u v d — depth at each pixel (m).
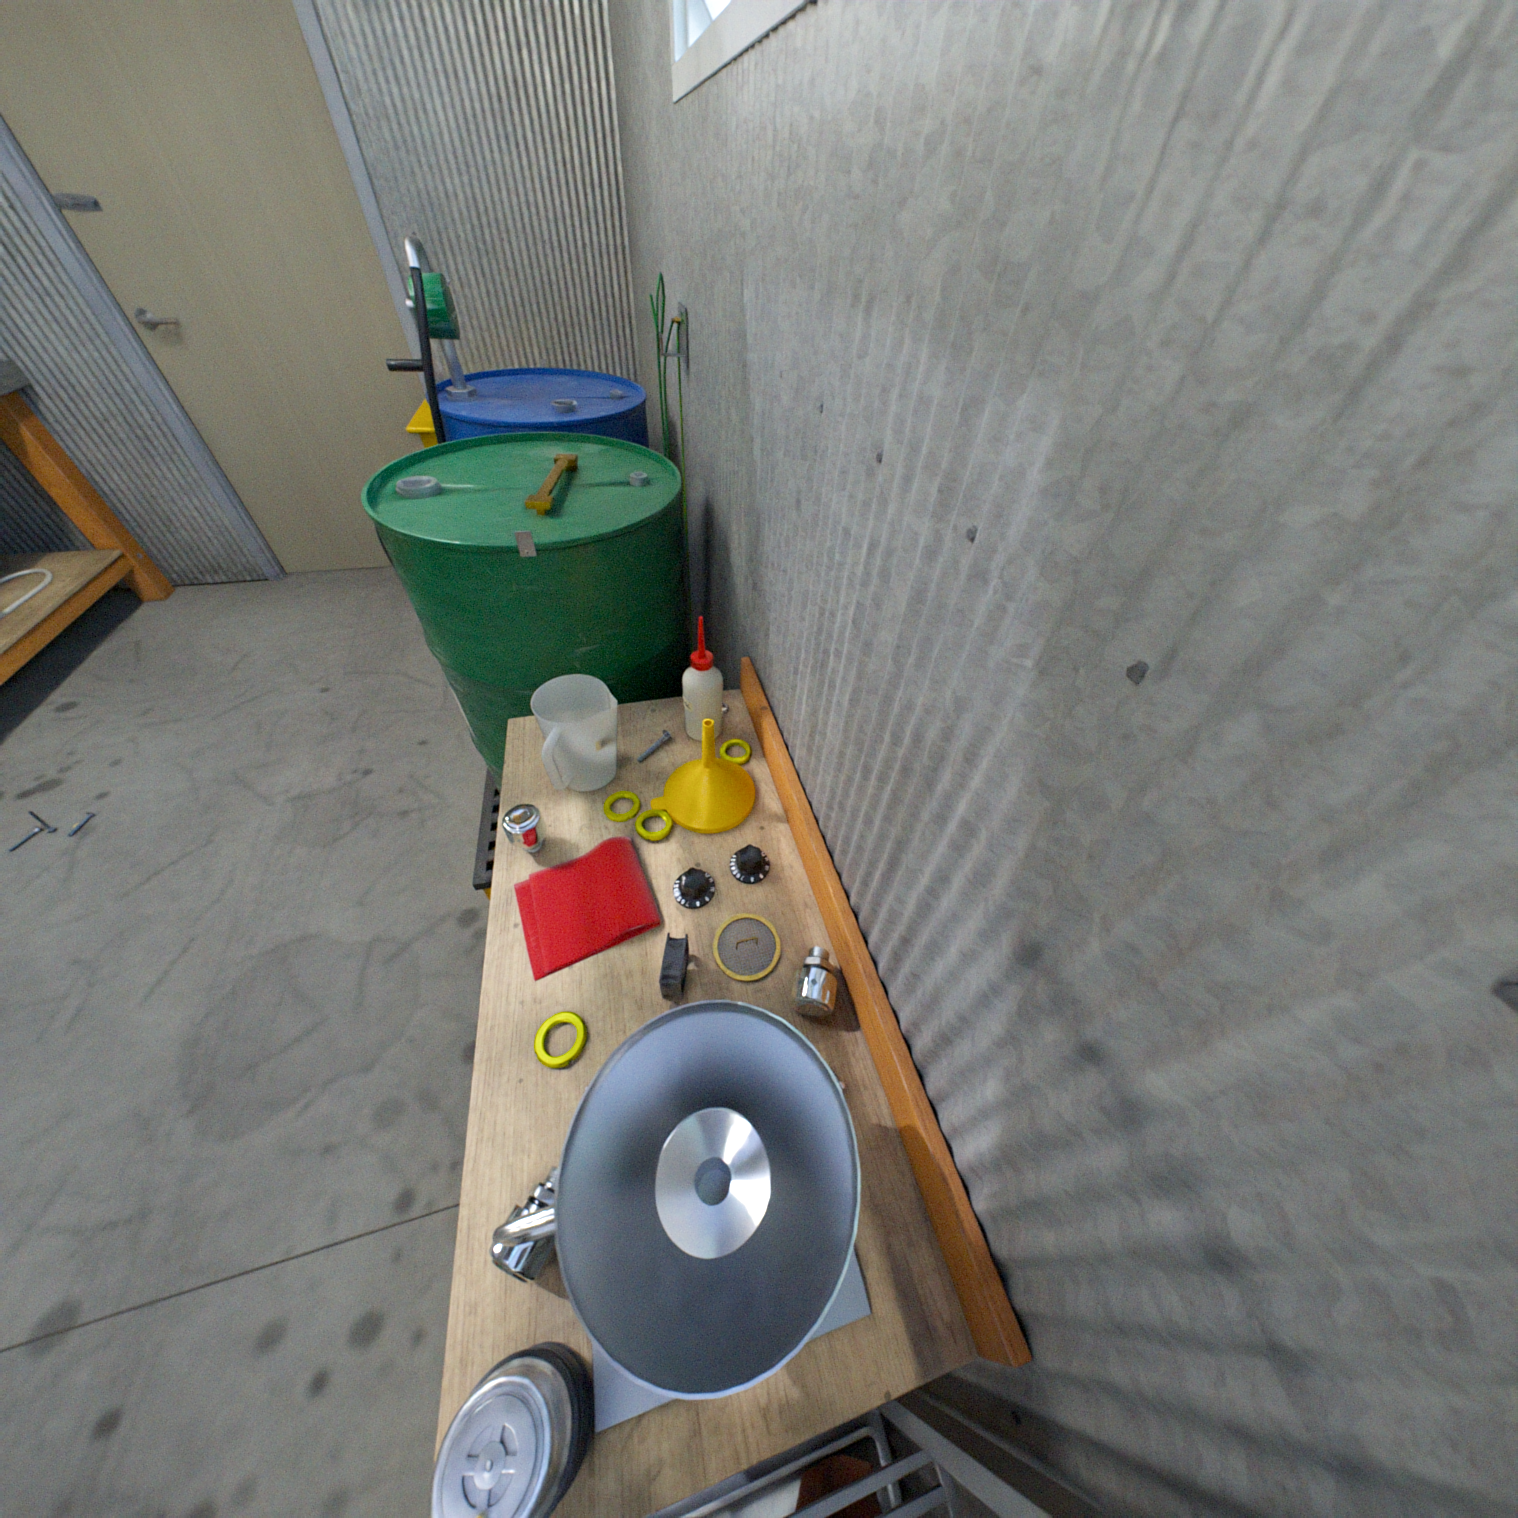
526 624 0.951
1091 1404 0.366
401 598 2.550
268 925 1.416
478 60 1.713
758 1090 0.487
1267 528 0.192
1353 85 0.155
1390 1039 0.183
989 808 0.381
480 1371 0.443
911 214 0.361
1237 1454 0.263
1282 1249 0.223
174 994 1.286
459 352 2.193
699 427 1.230
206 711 1.951
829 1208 0.409
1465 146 0.140
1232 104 0.188
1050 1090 0.361
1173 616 0.234
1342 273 0.163
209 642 2.230
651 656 1.134
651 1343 0.354
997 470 0.326
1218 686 0.220
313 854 1.571
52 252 1.753
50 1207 1.015
